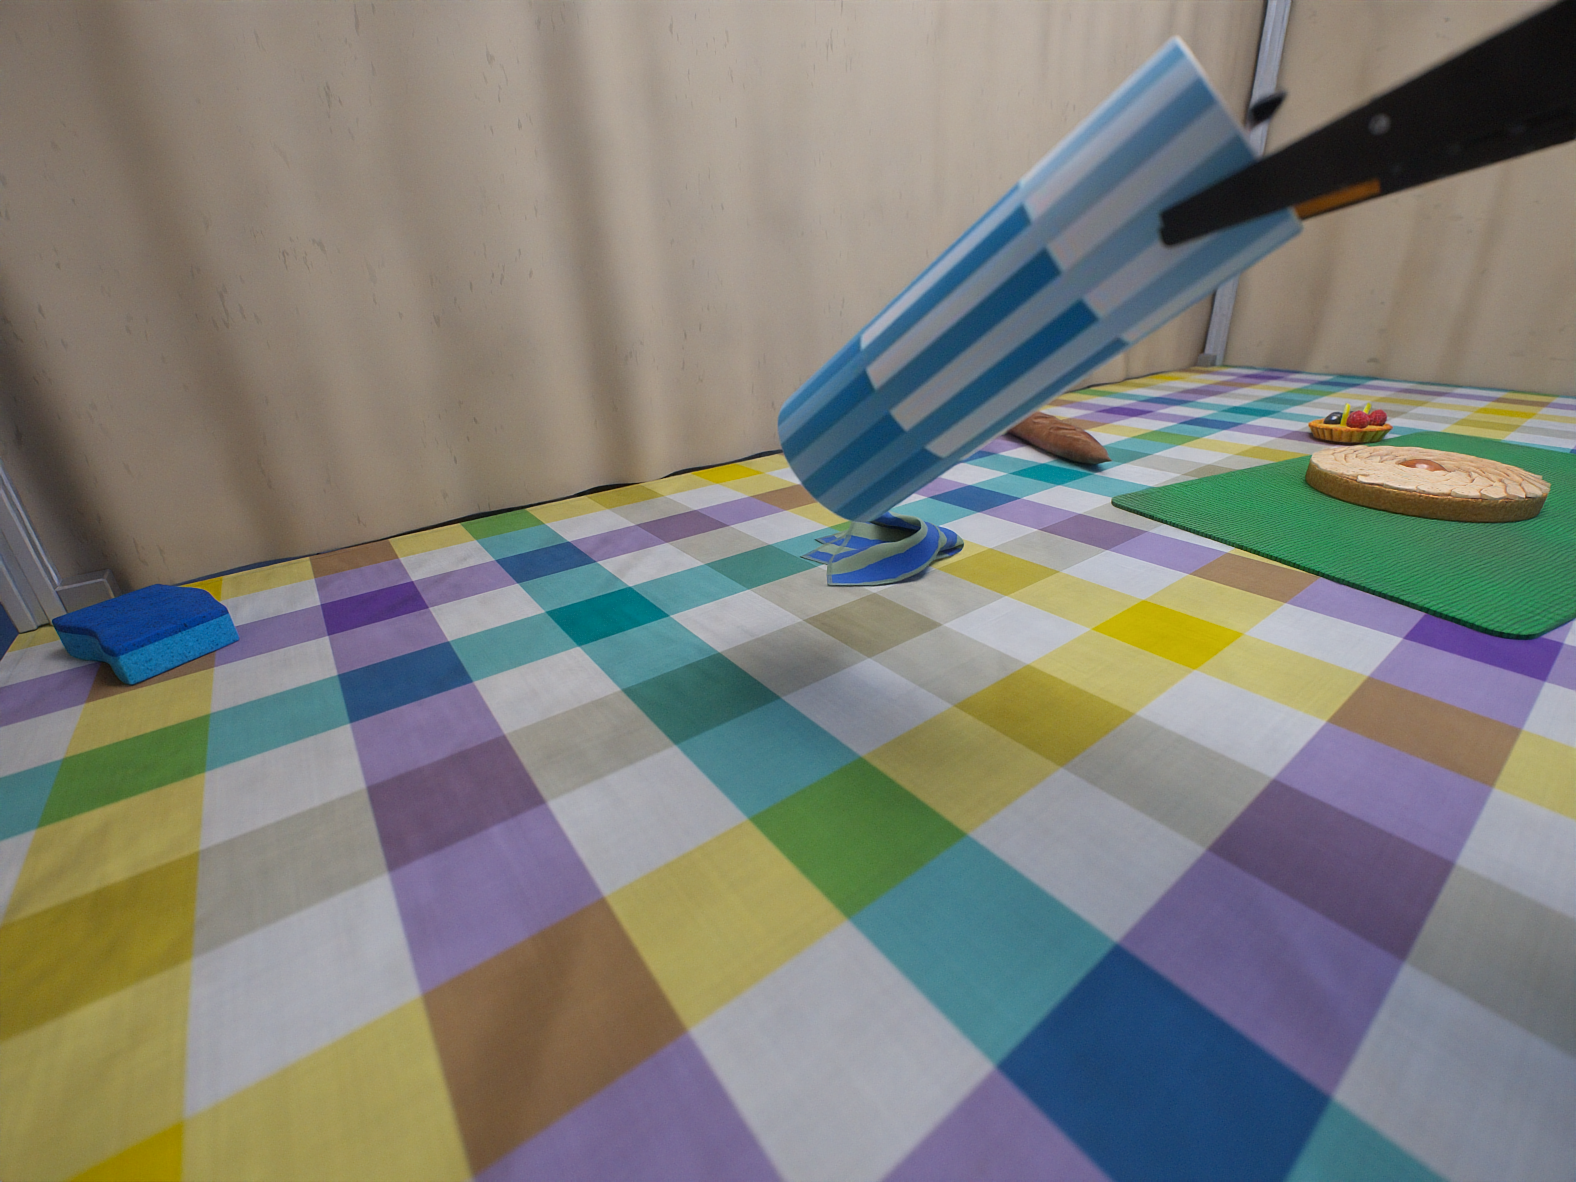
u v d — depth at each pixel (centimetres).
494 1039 20.5
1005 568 51.5
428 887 25.9
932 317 26.4
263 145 49.9
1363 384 121.4
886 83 81.0
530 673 40.1
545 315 66.7
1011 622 43.6
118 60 44.0
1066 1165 16.9
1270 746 31.5
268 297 52.8
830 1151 17.5
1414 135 15.6
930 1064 19.4
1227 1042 19.5
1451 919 22.7
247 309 52.2
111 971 22.7
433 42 54.2
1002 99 92.6
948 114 88.9
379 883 26.1
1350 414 81.1
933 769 31.1
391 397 60.9
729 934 23.6
